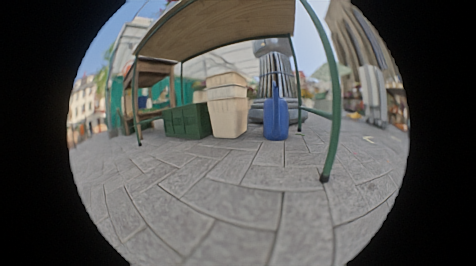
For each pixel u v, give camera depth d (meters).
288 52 0.794
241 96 0.656
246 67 5.844
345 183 0.161
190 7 0.221
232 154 0.436
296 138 0.547
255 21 0.413
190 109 0.633
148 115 0.838
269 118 0.533
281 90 0.820
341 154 0.298
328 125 0.776
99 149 0.423
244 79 0.696
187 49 0.676
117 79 1.933
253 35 0.588
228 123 0.615
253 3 0.247
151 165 0.337
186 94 6.017
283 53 0.799
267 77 0.907
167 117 0.740
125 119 0.908
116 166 0.273
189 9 0.235
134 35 0.952
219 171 0.321
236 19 0.394
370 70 0.417
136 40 1.301
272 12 0.306
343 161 0.252
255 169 0.319
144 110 0.952
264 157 0.388
